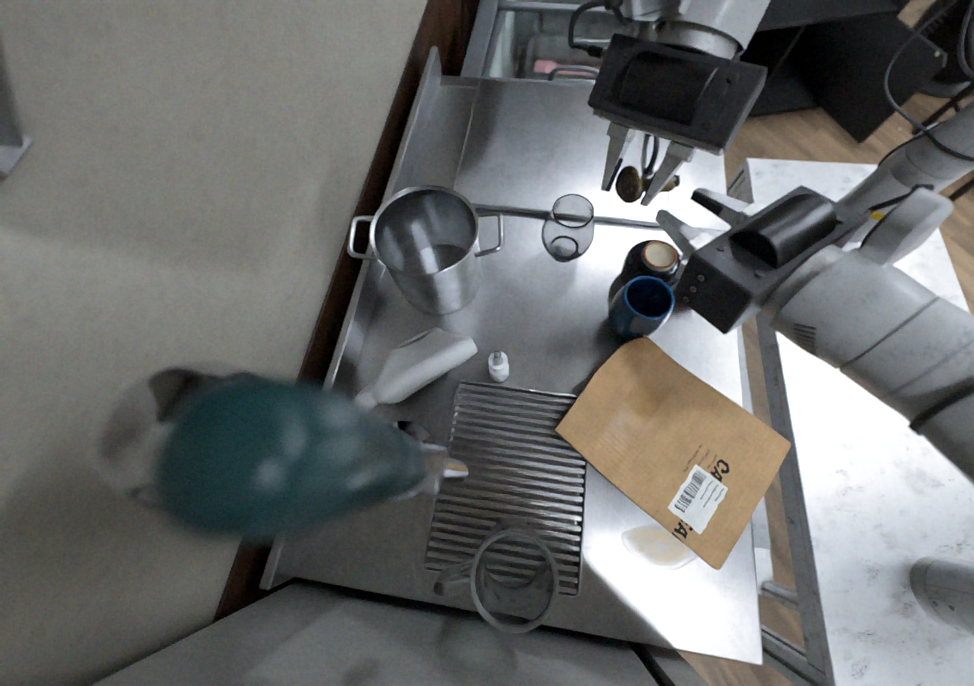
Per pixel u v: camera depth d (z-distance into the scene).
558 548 0.504
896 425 0.618
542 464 0.524
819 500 0.582
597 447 0.531
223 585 0.441
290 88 0.443
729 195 0.884
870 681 0.503
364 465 0.082
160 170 0.307
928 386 0.220
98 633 0.306
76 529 0.280
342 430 0.076
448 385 0.592
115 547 0.311
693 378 0.580
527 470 0.522
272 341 0.470
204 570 0.409
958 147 0.543
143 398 0.175
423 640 0.421
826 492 0.586
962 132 0.529
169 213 0.319
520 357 0.605
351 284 0.658
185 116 0.321
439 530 0.516
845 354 0.249
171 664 0.310
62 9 0.235
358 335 0.599
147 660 0.310
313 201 0.515
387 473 0.103
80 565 0.286
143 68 0.284
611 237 0.680
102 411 0.287
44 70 0.230
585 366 0.596
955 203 1.718
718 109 0.293
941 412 0.218
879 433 0.614
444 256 0.672
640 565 0.498
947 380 0.214
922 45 1.497
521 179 0.716
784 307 0.267
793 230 0.260
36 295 0.240
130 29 0.272
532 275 0.657
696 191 0.346
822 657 0.529
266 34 0.397
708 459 0.537
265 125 0.412
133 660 0.340
